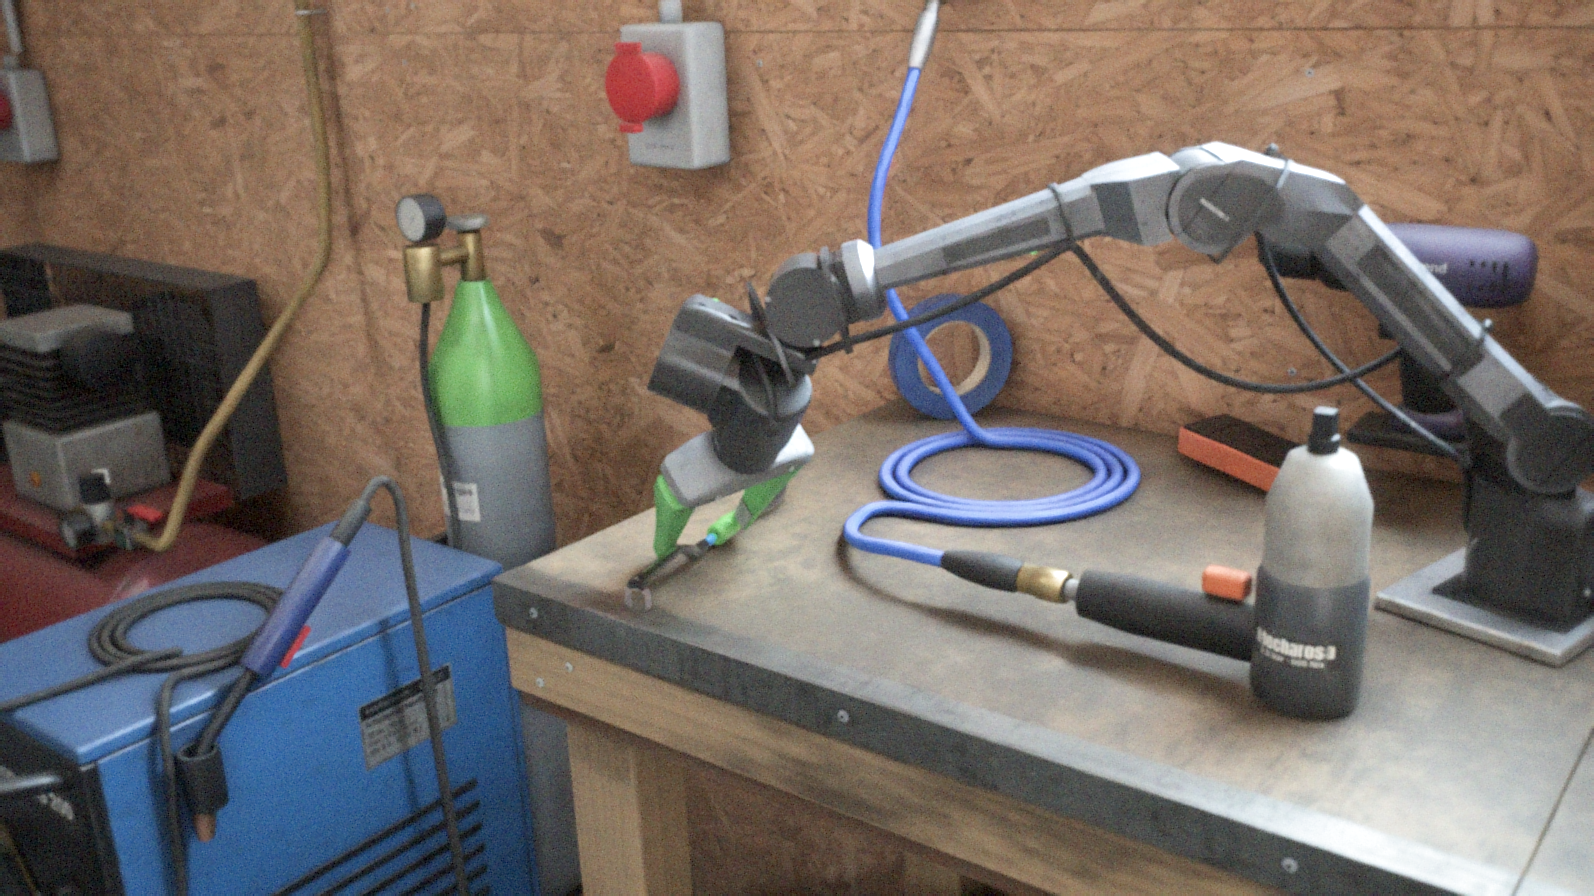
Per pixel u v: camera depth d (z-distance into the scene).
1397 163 1.257
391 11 2.005
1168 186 0.934
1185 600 0.967
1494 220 1.223
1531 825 0.798
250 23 2.210
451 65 1.960
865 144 1.588
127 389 2.318
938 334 1.597
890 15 1.525
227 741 1.472
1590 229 1.181
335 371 2.324
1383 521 1.219
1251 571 1.133
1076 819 0.884
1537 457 0.974
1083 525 1.237
